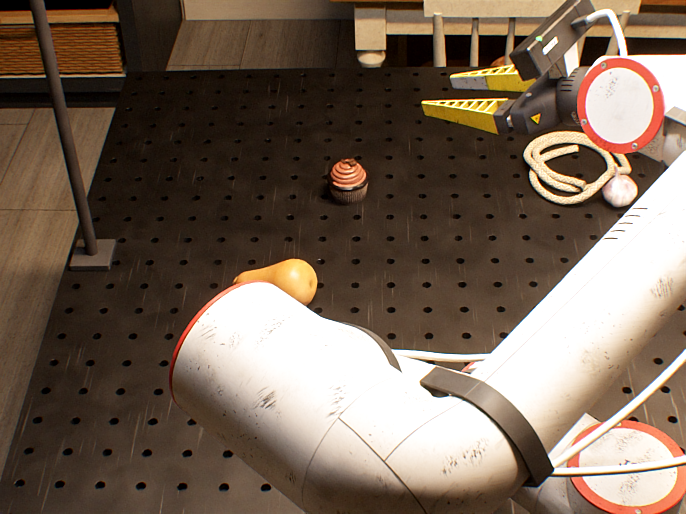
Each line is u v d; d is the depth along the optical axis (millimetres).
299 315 776
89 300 1557
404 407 705
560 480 1048
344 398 709
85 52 3176
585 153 1785
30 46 3173
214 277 1586
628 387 1402
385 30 2388
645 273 764
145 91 1966
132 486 1308
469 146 1808
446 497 686
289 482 721
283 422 718
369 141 1827
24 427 1382
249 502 1287
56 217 2939
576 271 781
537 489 1063
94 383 1437
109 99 3312
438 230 1649
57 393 1425
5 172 3103
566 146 1801
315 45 3569
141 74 2010
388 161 1783
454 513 692
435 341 1476
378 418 697
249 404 735
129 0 3028
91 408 1404
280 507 1280
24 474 1325
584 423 1079
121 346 1487
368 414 698
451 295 1543
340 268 1592
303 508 728
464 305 1527
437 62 2157
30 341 2588
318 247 1629
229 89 1961
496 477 696
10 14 3091
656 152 891
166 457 1341
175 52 3567
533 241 1624
